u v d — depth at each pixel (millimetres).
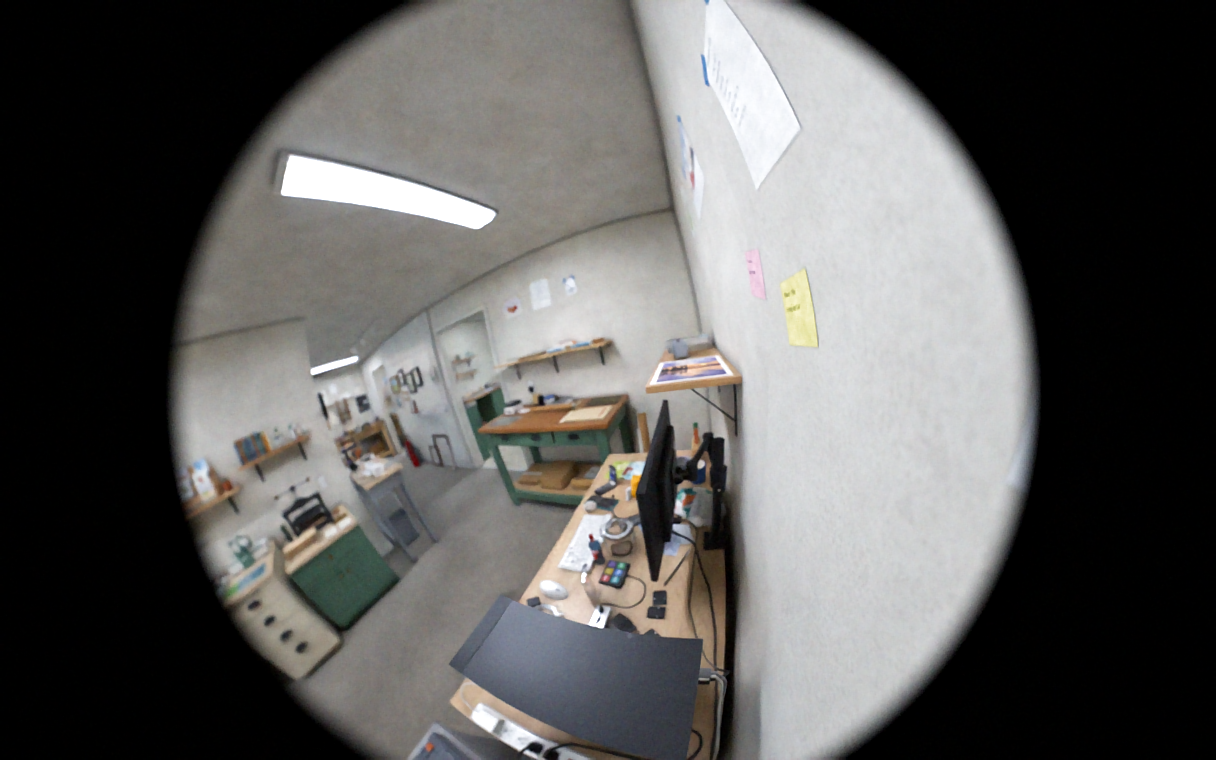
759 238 251
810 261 150
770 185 162
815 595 134
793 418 255
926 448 52
